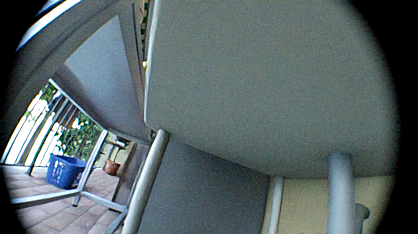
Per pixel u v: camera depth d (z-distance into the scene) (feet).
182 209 0.953
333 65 0.170
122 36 0.552
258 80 0.263
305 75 0.211
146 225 0.816
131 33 0.606
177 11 0.174
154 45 0.245
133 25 0.584
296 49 0.176
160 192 0.921
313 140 0.405
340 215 0.330
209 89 0.335
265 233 1.200
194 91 0.359
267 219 1.265
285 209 1.140
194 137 0.723
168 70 0.307
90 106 2.100
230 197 1.154
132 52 0.714
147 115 0.612
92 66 1.007
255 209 1.239
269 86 0.267
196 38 0.213
